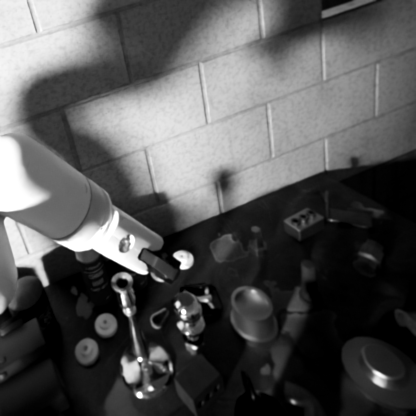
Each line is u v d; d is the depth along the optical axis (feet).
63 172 1.113
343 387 2.135
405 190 4.264
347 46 3.476
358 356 2.211
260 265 2.999
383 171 4.078
